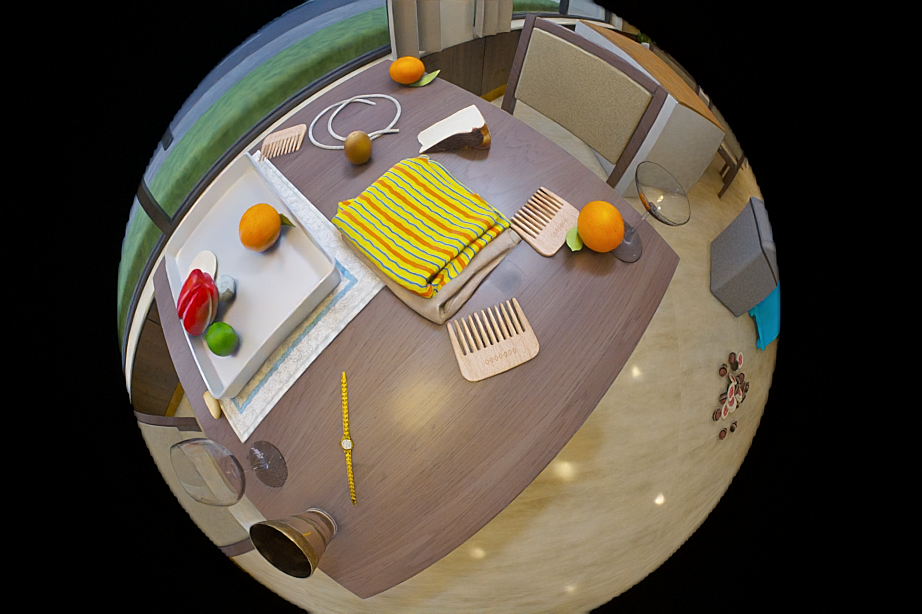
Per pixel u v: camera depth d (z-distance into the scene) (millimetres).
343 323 453
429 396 430
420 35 824
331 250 485
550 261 485
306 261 479
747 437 970
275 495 377
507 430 417
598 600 754
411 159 523
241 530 463
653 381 1155
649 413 1116
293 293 465
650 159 1089
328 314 457
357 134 477
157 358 821
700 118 720
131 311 618
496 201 514
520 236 496
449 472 400
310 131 567
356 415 421
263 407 415
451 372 439
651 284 476
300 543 233
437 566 945
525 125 571
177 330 450
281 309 457
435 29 784
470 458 406
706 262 1324
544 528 993
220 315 454
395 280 447
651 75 729
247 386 423
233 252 487
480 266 461
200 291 374
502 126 568
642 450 1070
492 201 514
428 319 460
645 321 458
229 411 409
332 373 437
